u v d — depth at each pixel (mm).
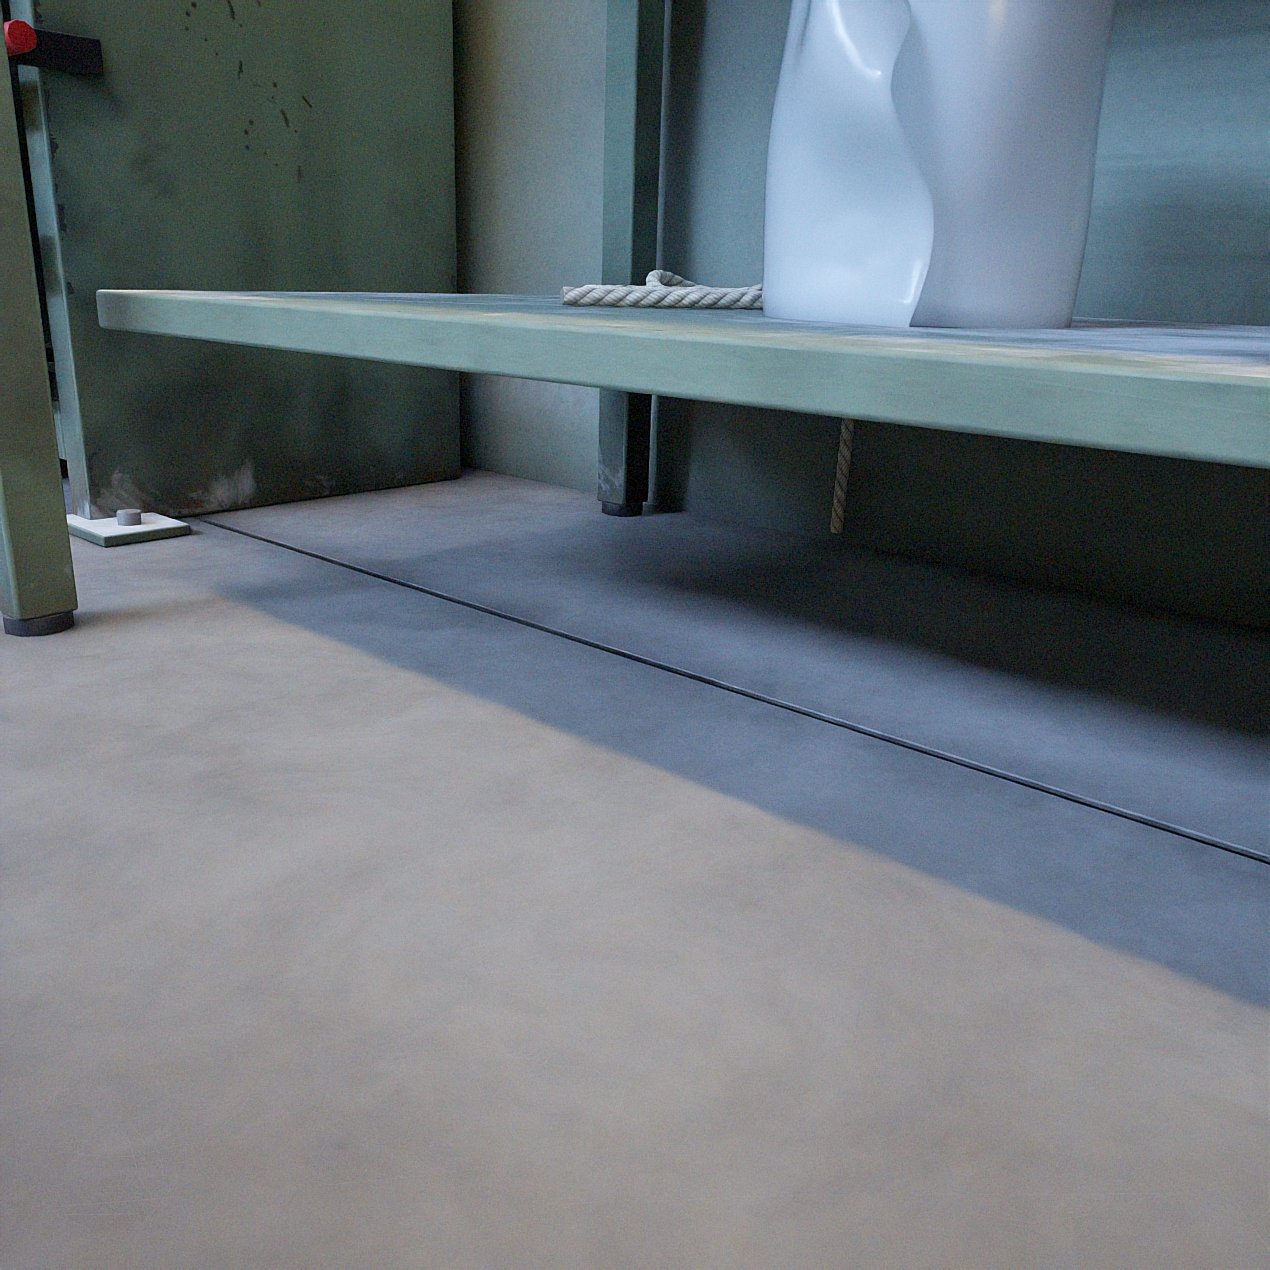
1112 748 618
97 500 1029
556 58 1192
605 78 1056
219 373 1090
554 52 1192
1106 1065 366
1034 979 410
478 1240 292
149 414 1048
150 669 691
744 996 395
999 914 452
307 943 418
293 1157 318
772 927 438
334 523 1095
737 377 422
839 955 421
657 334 444
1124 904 462
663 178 1132
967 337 478
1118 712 671
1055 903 461
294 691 663
